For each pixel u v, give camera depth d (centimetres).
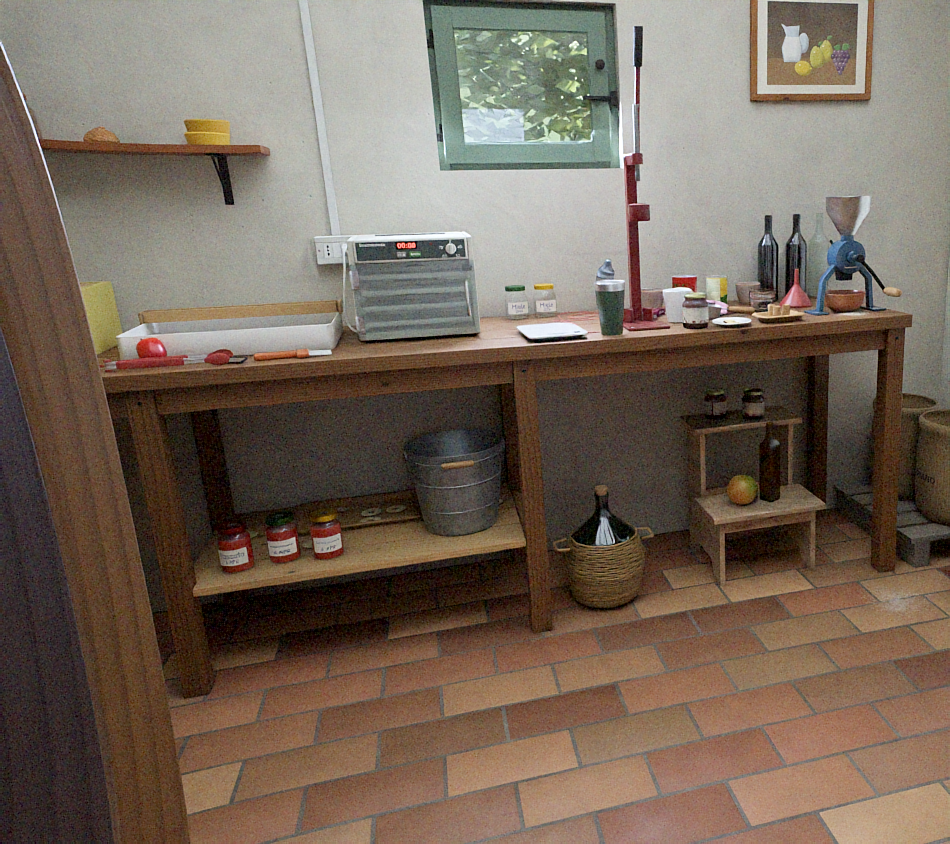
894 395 266.9
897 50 300.0
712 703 213.9
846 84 295.9
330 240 255.0
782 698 215.3
